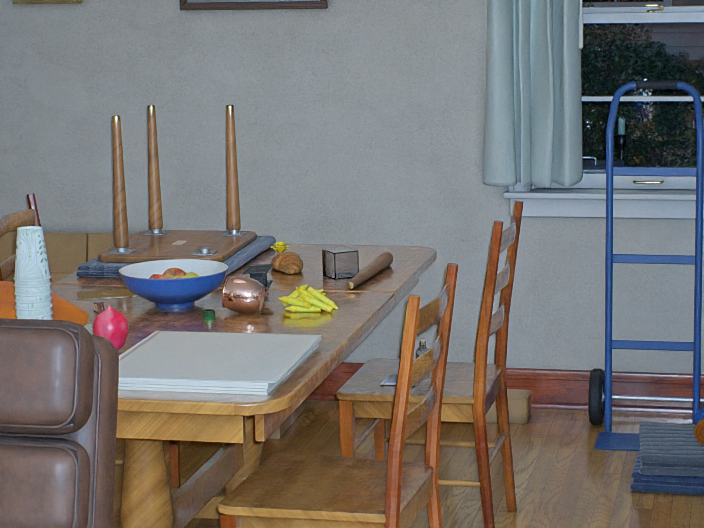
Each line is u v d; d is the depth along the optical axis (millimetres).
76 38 6529
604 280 6257
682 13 6101
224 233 5361
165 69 6475
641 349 6272
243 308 4430
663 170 5828
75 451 2935
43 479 2905
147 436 3689
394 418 3746
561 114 6120
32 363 2899
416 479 4045
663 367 6266
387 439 5264
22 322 2939
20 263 3707
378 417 4858
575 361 6333
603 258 6243
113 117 5001
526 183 6130
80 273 4996
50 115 6606
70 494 2916
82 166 6615
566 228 6253
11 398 2906
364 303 4559
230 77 6425
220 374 3709
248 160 6467
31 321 2938
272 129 6426
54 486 2906
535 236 6283
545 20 6025
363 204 6401
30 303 3712
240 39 6391
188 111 6484
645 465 5333
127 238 5064
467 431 6077
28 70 6593
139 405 3614
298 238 6479
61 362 2902
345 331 4220
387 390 4866
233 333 4105
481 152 6271
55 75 6573
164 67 6474
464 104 6254
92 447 2998
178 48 6449
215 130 6474
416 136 6313
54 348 2900
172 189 6552
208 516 5098
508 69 6065
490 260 4691
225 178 6499
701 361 6232
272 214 6484
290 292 4726
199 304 4588
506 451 5169
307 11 6318
